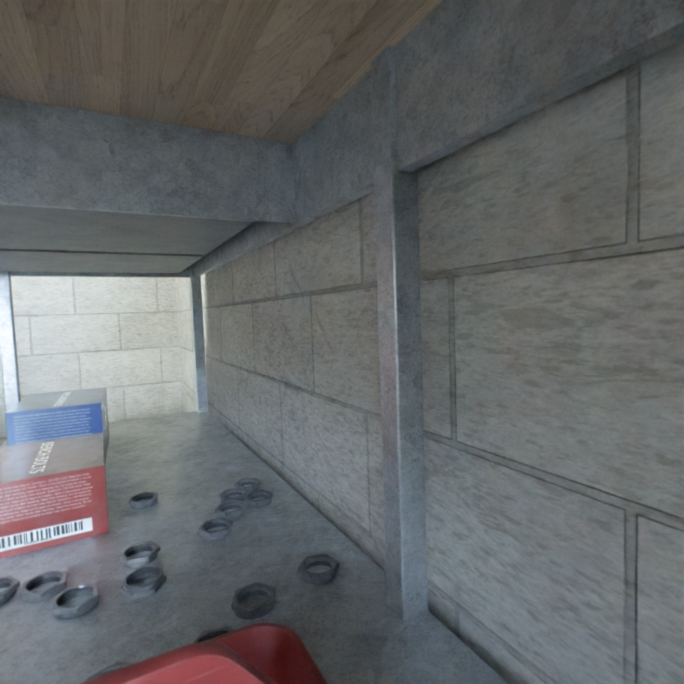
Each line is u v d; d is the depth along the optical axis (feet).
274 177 2.429
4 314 4.656
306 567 2.079
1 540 2.273
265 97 1.942
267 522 2.573
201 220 2.520
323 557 2.106
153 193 2.145
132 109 2.011
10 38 1.483
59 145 1.958
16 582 1.982
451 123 1.366
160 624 1.743
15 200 1.891
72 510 2.422
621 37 0.915
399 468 1.682
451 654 1.541
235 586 1.972
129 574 2.012
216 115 2.099
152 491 3.097
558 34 1.037
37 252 3.449
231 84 1.824
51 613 1.831
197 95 1.905
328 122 2.085
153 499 2.855
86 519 2.457
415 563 1.732
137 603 1.877
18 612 1.845
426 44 1.446
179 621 1.756
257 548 2.288
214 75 1.752
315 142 2.221
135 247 3.372
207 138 2.254
